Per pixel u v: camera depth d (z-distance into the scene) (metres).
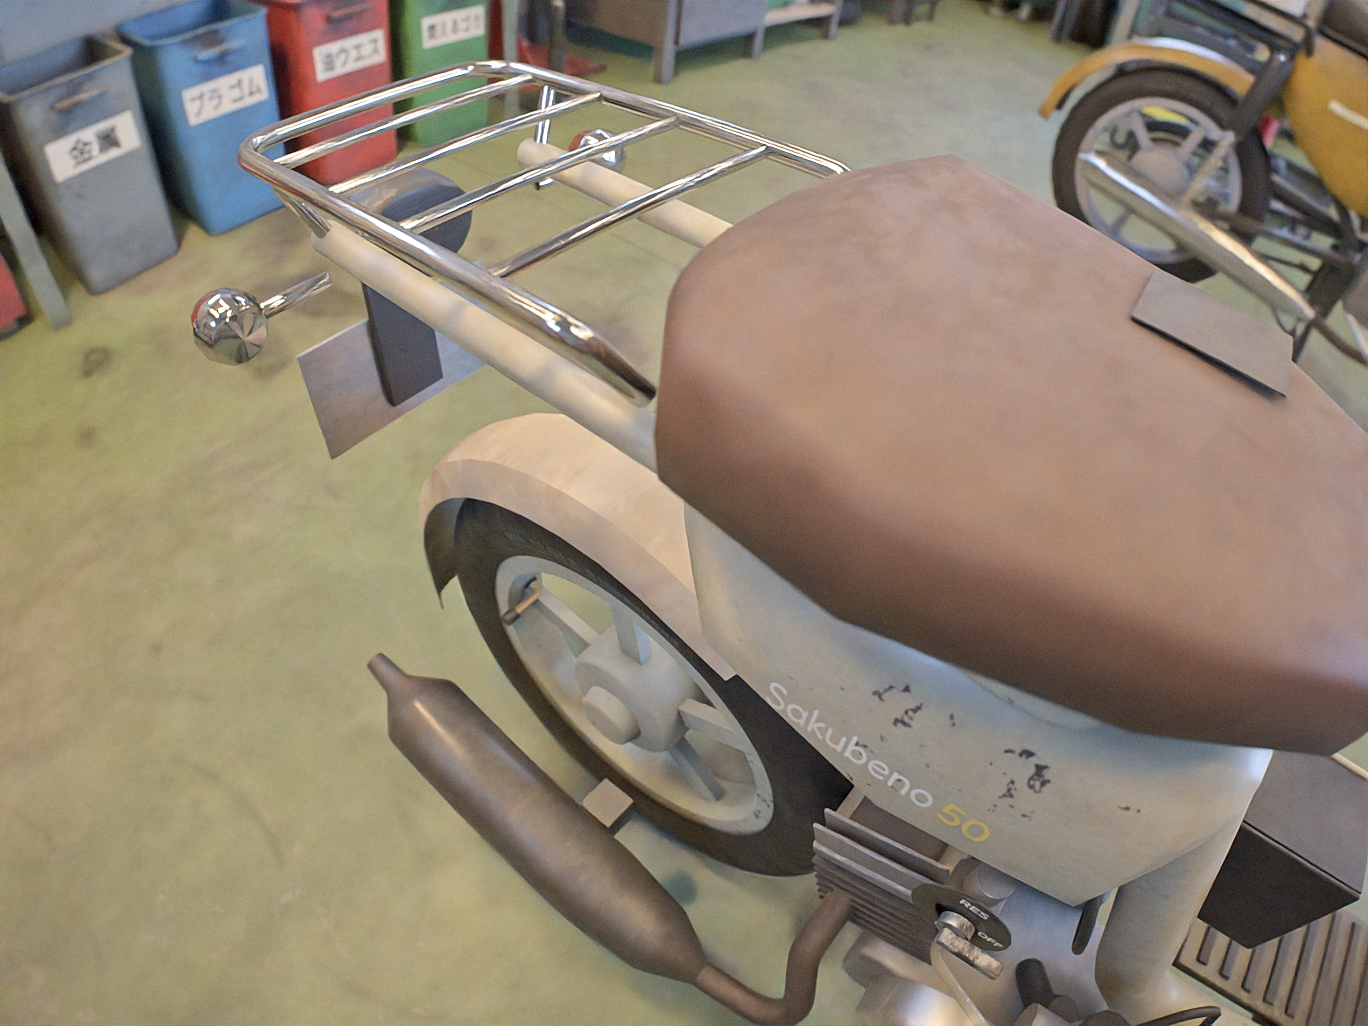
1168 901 0.318
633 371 0.274
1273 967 0.432
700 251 0.254
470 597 0.690
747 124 2.001
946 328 0.219
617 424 0.295
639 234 1.529
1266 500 0.187
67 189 1.098
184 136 1.243
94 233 1.188
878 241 0.242
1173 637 0.168
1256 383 0.227
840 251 0.234
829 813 0.438
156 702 0.766
